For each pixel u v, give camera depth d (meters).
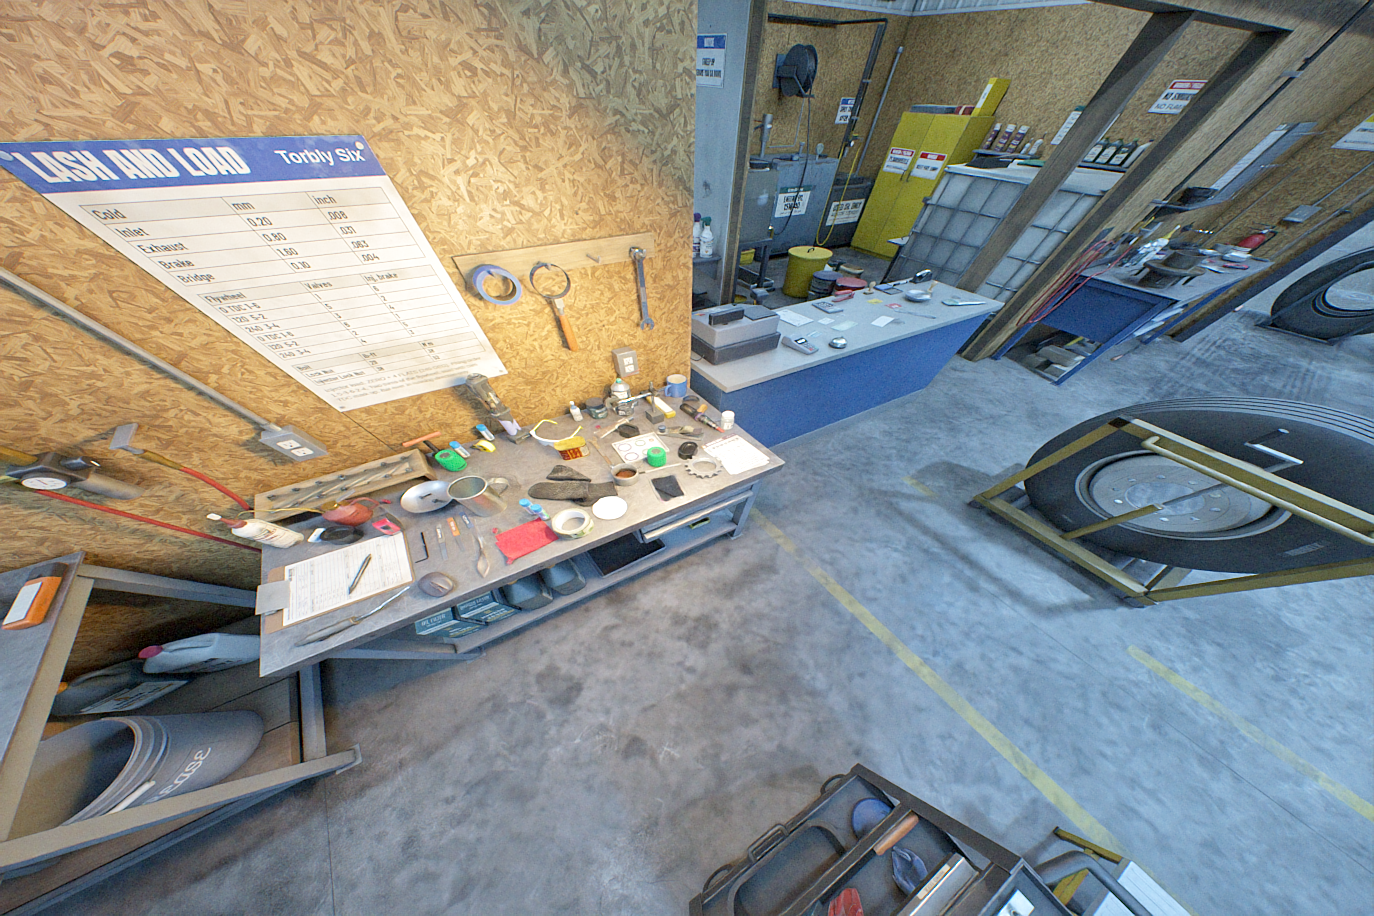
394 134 0.643
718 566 1.880
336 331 0.839
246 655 1.332
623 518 1.084
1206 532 1.592
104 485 0.825
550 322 1.072
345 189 0.667
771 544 1.976
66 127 0.502
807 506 2.157
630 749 1.362
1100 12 3.091
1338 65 2.000
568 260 0.943
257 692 1.306
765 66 3.733
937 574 1.877
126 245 0.604
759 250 4.841
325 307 0.794
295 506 1.019
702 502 1.195
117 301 0.652
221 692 1.304
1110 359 3.415
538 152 0.752
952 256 3.045
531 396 1.264
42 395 0.704
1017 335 3.121
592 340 1.192
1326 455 1.207
